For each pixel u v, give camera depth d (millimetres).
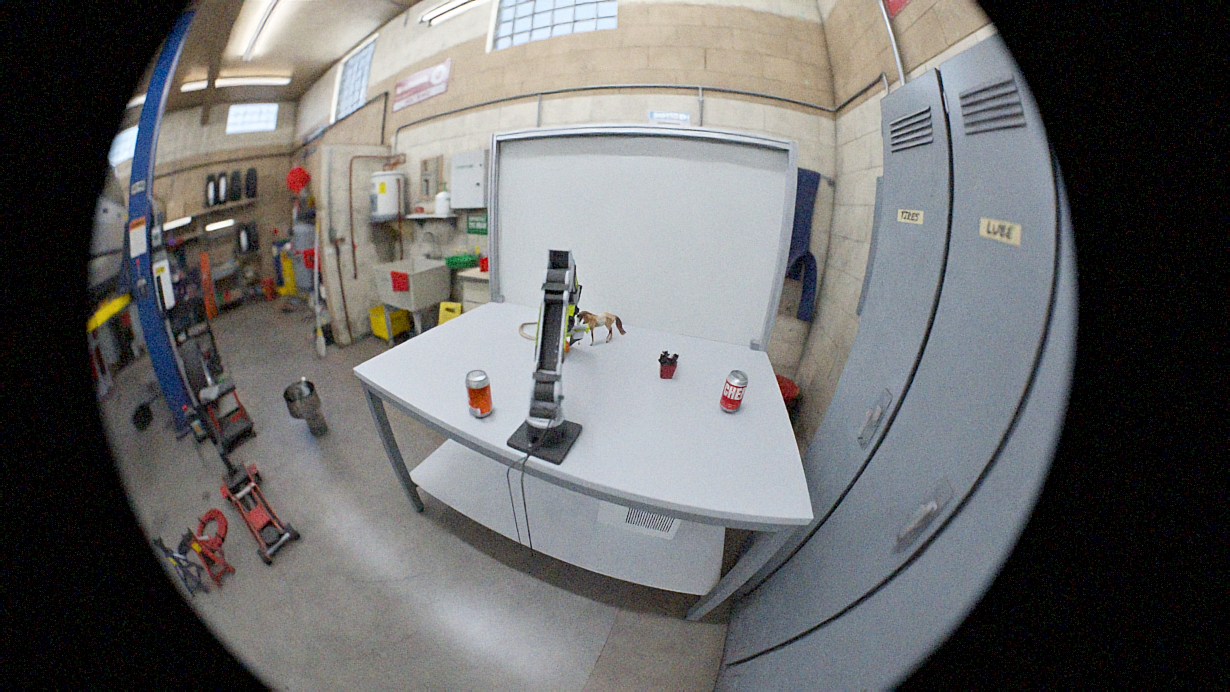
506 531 968
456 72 2208
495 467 1296
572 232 1418
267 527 617
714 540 918
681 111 1739
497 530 966
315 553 707
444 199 2443
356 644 384
